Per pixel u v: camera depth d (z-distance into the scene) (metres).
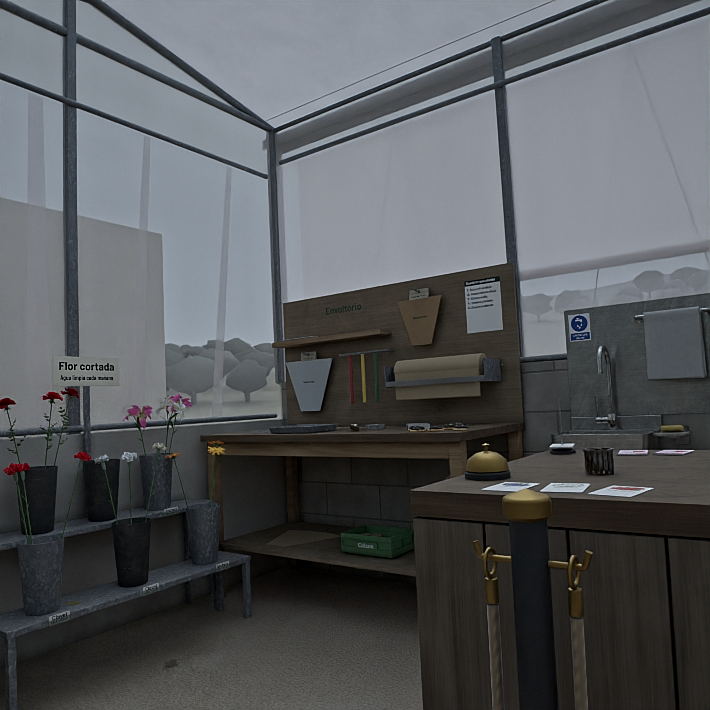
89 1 3.190
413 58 3.315
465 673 0.909
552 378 2.993
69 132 3.025
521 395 3.061
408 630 2.740
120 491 3.016
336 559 2.891
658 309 2.718
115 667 2.476
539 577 0.681
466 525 0.915
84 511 2.855
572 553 0.823
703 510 0.731
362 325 3.647
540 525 0.686
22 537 2.440
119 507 3.004
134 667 2.469
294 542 3.289
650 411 2.726
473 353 3.220
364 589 3.375
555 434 2.683
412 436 2.590
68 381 2.807
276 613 3.049
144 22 3.375
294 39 3.438
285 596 3.316
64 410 2.647
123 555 2.574
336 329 3.761
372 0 3.130
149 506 2.969
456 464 2.501
